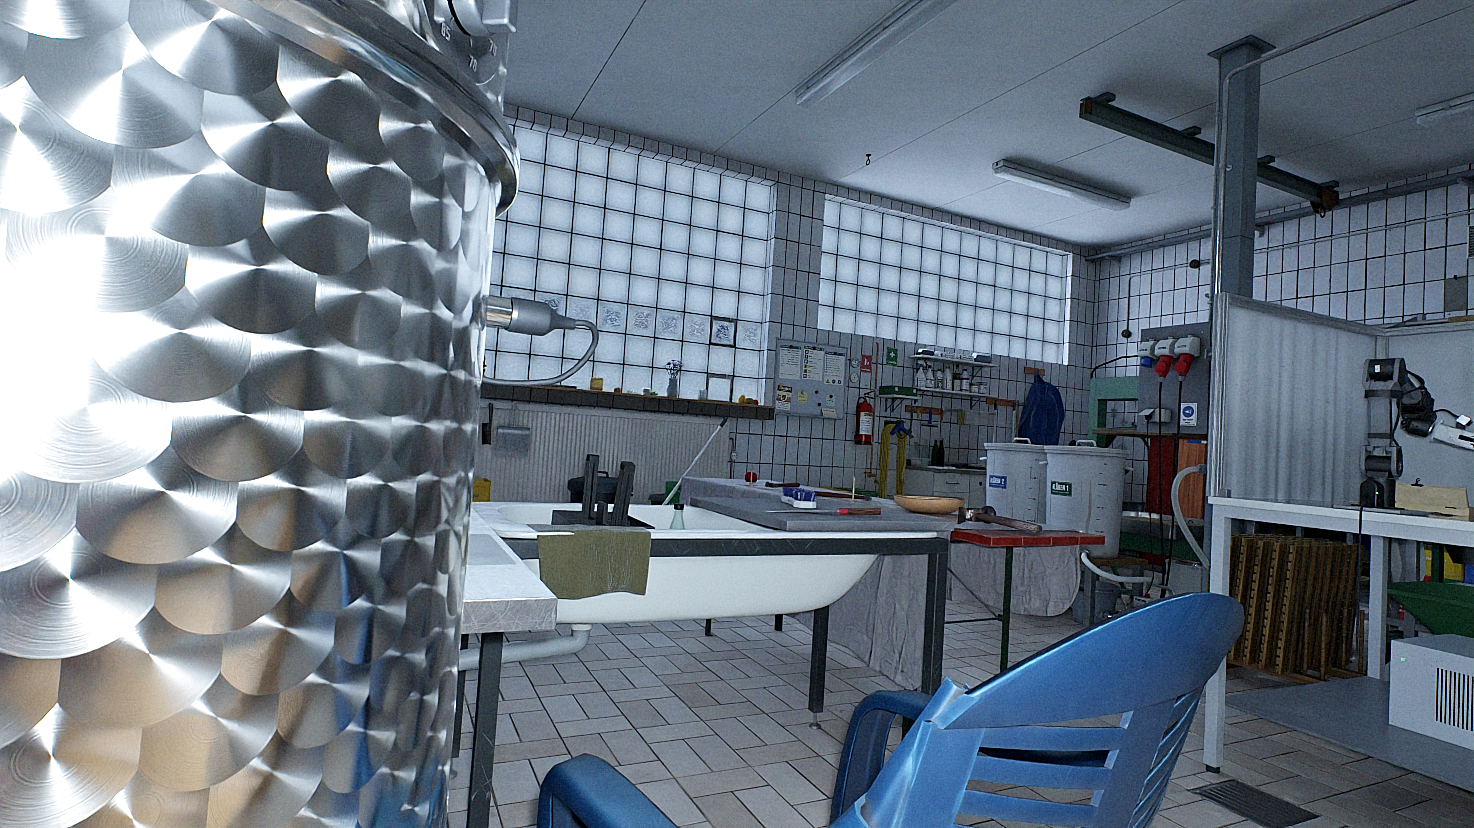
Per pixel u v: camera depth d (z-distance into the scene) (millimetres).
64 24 237
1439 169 5589
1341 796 2306
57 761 239
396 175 339
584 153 5872
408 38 324
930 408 7208
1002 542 2101
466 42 372
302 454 300
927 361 7221
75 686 242
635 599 1761
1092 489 4436
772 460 6450
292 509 297
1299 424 2732
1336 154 5445
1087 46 4240
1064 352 8135
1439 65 4201
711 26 4286
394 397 345
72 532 240
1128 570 6908
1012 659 3620
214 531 272
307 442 302
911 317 7303
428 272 365
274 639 293
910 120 5340
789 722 2621
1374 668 2857
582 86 5142
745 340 6487
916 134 5570
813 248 6656
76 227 240
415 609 371
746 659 3336
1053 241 8007
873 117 5330
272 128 285
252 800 288
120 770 251
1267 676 3613
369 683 339
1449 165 5508
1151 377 4437
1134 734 568
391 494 346
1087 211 7039
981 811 512
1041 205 6955
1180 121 5085
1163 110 4944
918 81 4768
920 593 2309
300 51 293
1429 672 2242
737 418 6304
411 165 348
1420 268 5664
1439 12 3730
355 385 322
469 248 409
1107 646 507
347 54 308
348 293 317
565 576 1607
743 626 3921
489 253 458
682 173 6242
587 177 5881
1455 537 1912
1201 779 2365
